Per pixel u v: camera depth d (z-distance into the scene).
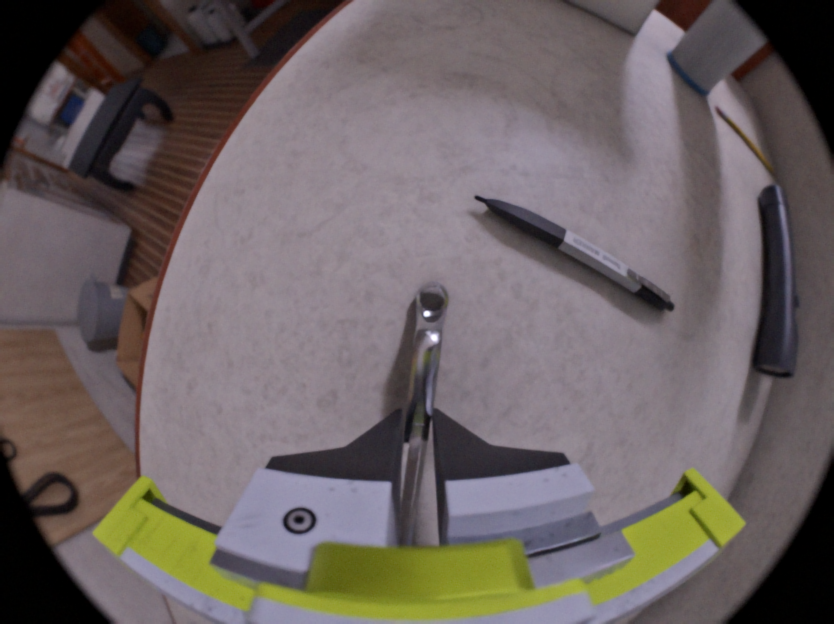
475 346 0.131
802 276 0.097
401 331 0.132
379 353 0.132
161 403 0.134
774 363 0.093
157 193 0.973
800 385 0.081
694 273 0.129
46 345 0.406
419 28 0.141
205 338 0.135
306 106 0.140
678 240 0.130
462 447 0.082
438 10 0.142
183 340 0.135
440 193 0.135
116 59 0.808
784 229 0.095
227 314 0.135
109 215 0.862
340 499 0.055
